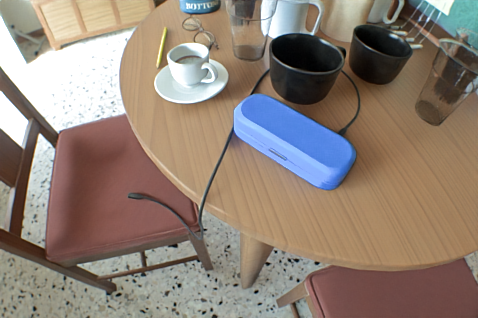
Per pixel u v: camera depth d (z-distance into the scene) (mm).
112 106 1443
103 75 1621
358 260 259
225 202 296
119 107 1439
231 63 449
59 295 843
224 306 876
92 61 1726
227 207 292
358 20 472
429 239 271
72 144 677
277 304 877
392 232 277
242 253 549
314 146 294
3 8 1666
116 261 947
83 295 856
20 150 536
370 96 414
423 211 293
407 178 321
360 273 507
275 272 954
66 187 601
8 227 432
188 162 325
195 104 385
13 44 1561
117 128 717
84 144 677
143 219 566
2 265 876
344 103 399
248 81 420
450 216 288
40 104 1460
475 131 383
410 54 371
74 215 557
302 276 946
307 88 341
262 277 942
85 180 615
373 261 258
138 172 635
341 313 460
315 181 299
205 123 364
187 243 1009
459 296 462
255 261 521
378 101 408
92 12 1711
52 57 1788
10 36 1503
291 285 926
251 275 668
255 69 440
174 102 387
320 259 275
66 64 1717
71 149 666
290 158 302
